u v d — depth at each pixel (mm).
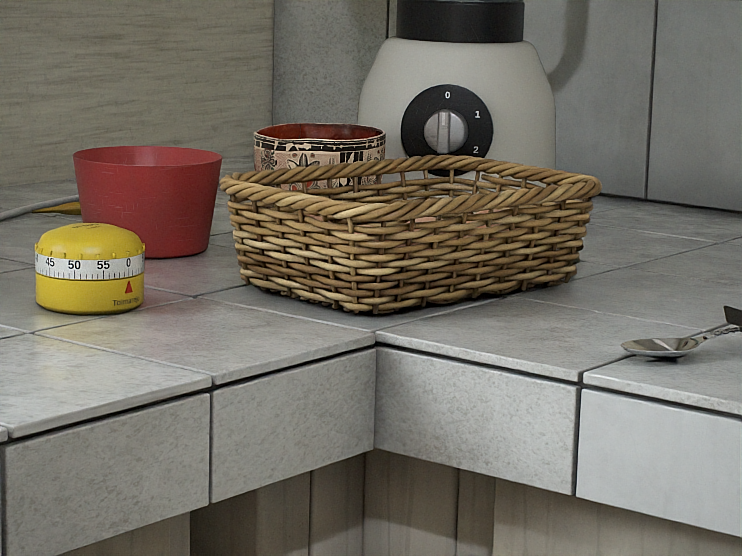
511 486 1142
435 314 1209
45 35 1703
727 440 1014
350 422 1138
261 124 1954
